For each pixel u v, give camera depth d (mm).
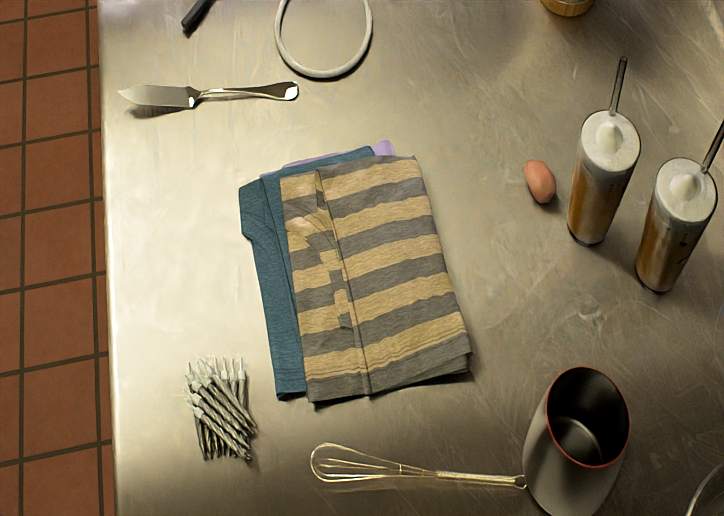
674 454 884
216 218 988
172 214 989
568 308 950
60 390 1886
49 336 1938
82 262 2017
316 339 915
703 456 883
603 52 1100
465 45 1100
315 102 1059
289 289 939
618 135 899
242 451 865
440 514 854
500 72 1083
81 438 1842
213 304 944
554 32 1112
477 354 925
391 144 1023
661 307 953
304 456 876
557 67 1089
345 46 1096
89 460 1823
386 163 991
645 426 896
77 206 2079
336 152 1029
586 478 795
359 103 1059
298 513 852
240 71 1076
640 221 998
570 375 840
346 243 947
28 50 2273
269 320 930
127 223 983
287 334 925
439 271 947
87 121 2182
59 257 2021
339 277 935
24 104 2201
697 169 890
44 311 1963
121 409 892
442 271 948
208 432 878
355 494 861
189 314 938
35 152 2141
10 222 2057
